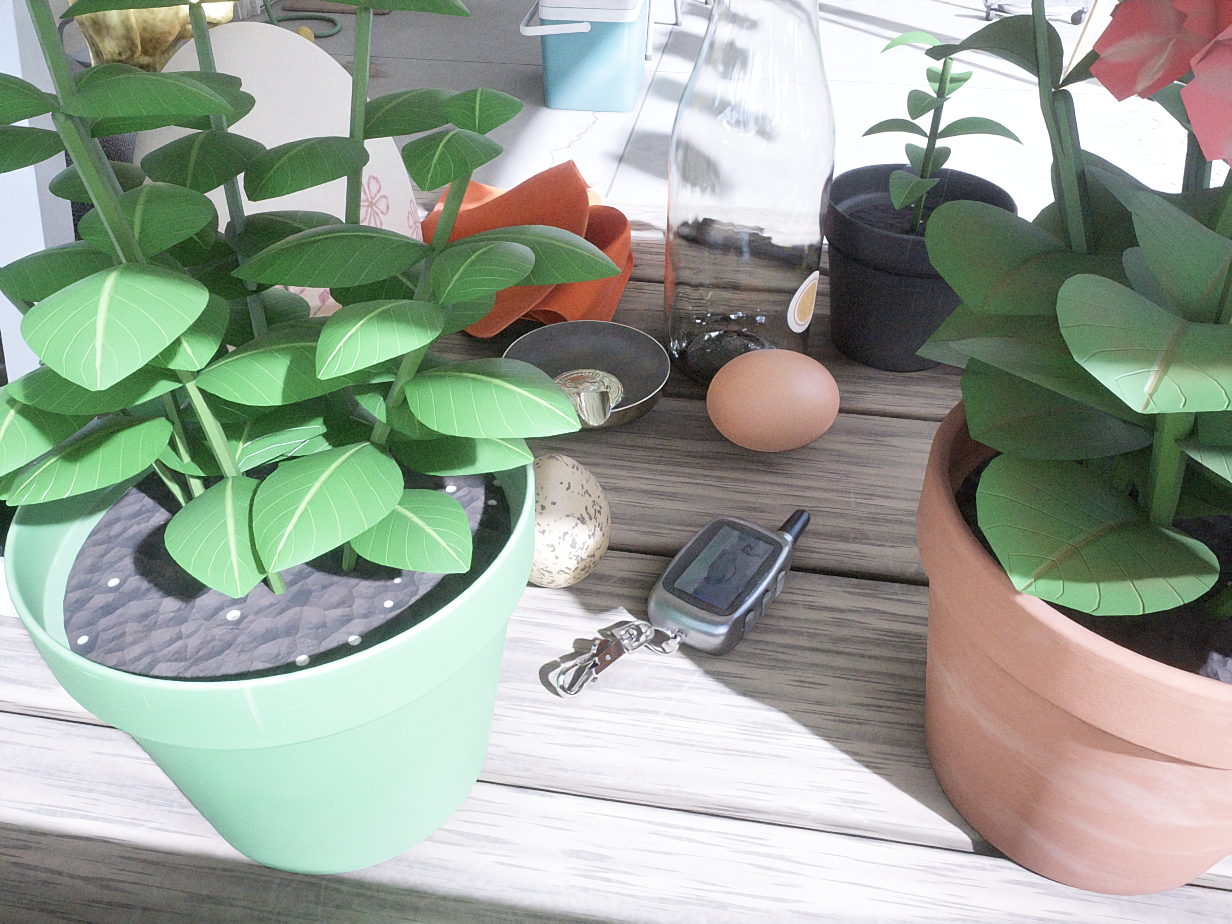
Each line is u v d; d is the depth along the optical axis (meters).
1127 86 0.119
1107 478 0.242
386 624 0.234
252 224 0.240
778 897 0.274
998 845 0.281
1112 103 3.231
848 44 3.731
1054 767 0.241
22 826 0.291
